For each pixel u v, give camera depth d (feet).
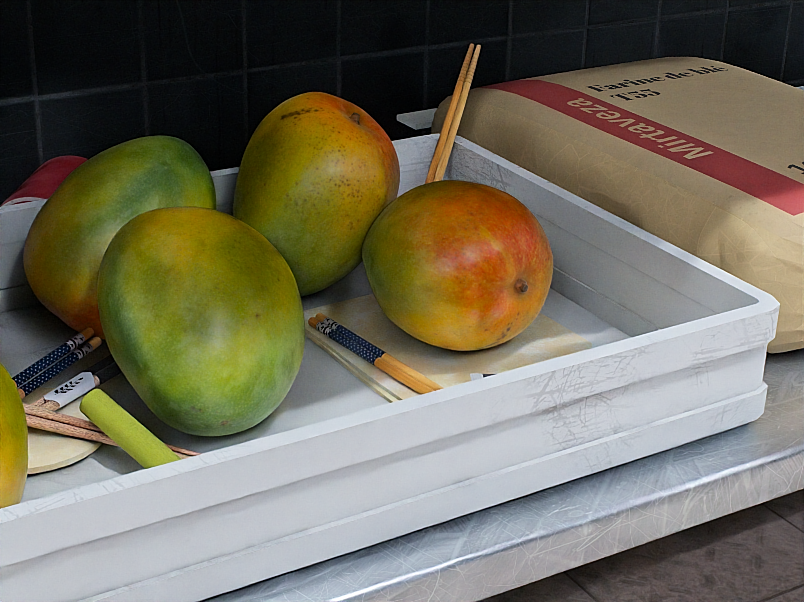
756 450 3.032
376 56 4.668
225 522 2.442
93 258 3.089
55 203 3.174
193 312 2.785
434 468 2.654
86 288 3.104
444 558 2.646
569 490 2.870
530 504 2.819
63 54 4.127
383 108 4.755
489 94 4.141
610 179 3.668
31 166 4.206
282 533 2.519
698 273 3.171
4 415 2.411
